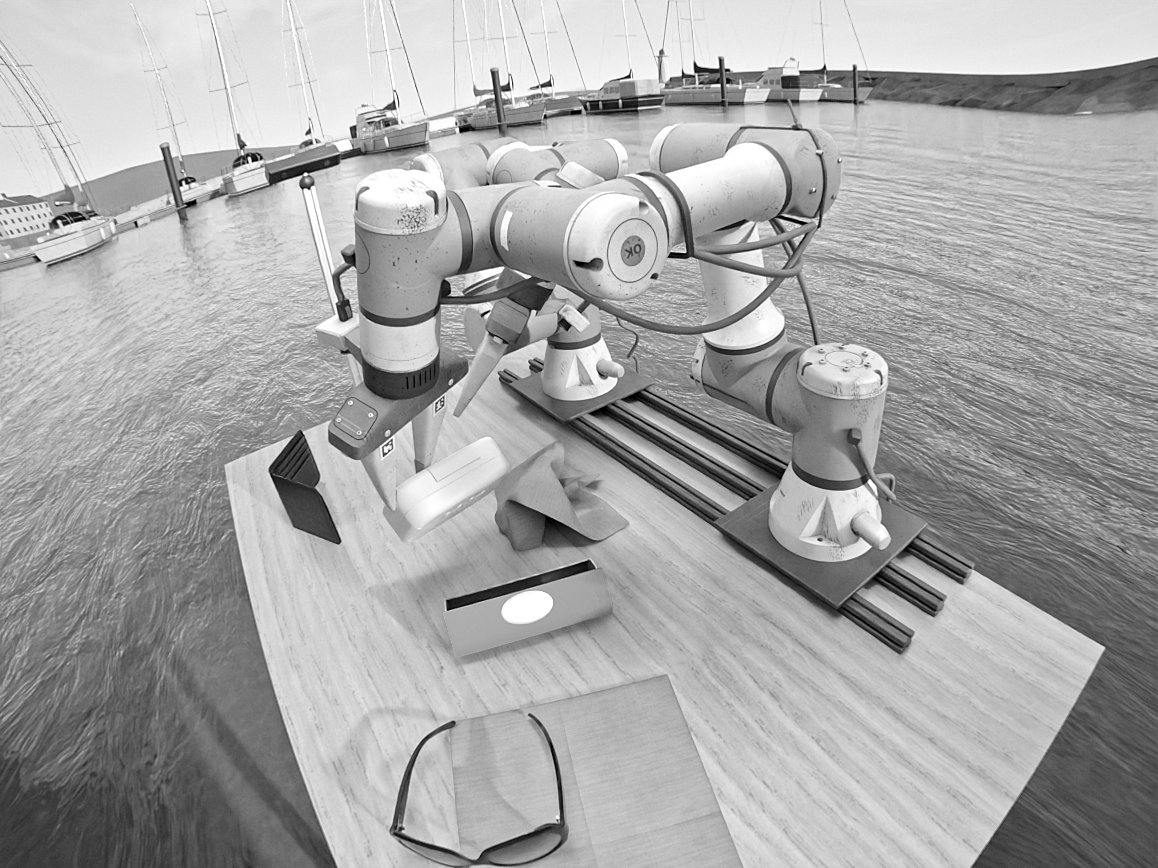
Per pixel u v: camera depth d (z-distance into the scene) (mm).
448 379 522
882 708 479
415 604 666
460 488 597
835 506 590
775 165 404
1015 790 381
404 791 432
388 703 550
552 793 454
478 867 399
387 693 561
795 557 625
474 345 889
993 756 410
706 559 678
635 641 591
